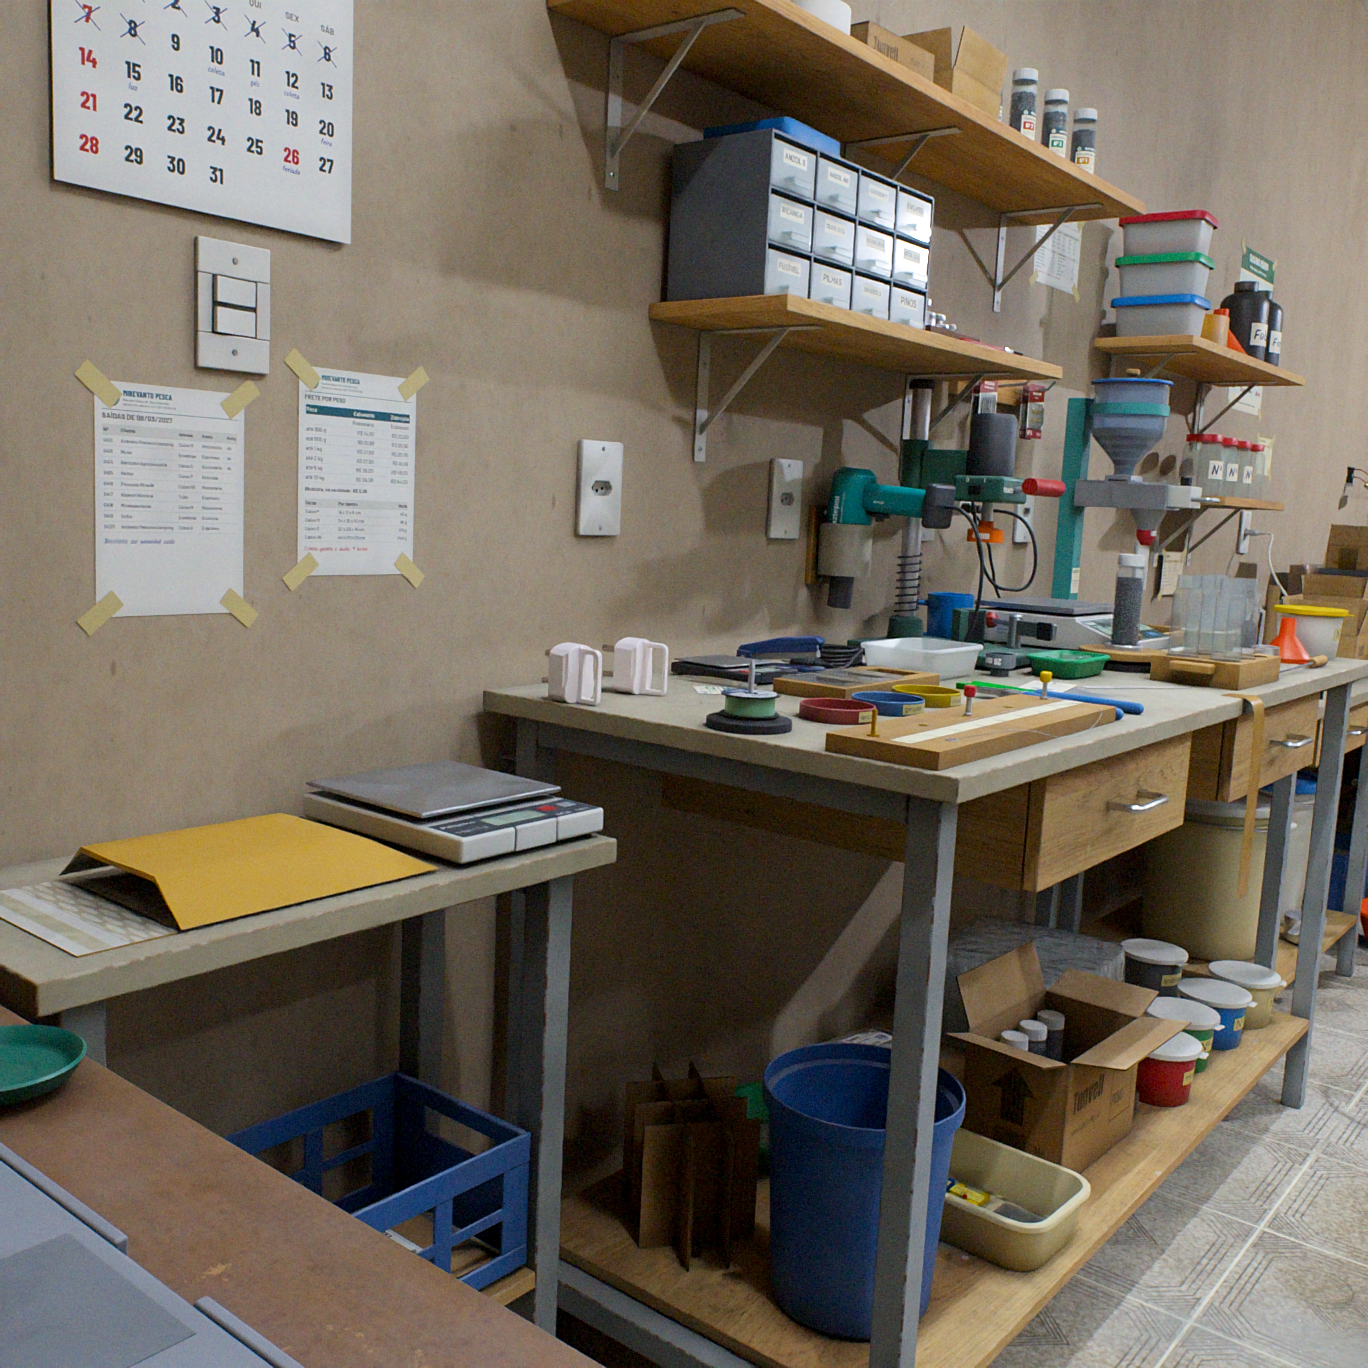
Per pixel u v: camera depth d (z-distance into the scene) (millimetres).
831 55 1626
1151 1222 2086
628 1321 1510
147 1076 1283
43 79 1099
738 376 1875
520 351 1548
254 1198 631
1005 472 2025
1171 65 2964
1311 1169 2286
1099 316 2822
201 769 1289
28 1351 485
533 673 1627
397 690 1466
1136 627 2089
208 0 1195
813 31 1551
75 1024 937
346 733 1419
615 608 1731
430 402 1454
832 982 2282
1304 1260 1999
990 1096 1868
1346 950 3283
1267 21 3425
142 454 1203
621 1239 1640
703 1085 1720
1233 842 2809
